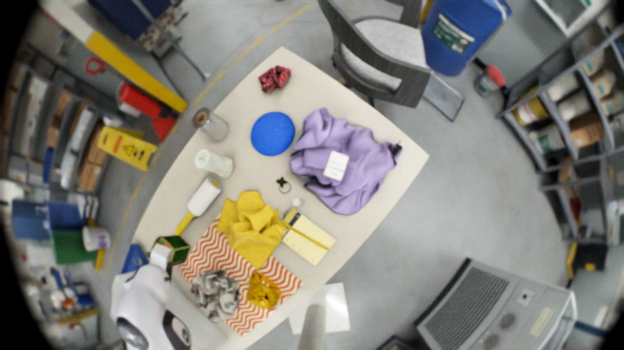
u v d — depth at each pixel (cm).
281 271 43.2
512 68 114.9
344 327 110.8
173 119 142.2
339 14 54.5
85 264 113.3
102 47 44.5
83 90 80.6
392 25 95.5
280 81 48.9
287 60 54.5
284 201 46.7
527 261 109.4
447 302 97.6
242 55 157.5
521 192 124.5
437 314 95.8
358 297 116.9
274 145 47.4
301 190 47.1
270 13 169.0
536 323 26.7
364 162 41.0
